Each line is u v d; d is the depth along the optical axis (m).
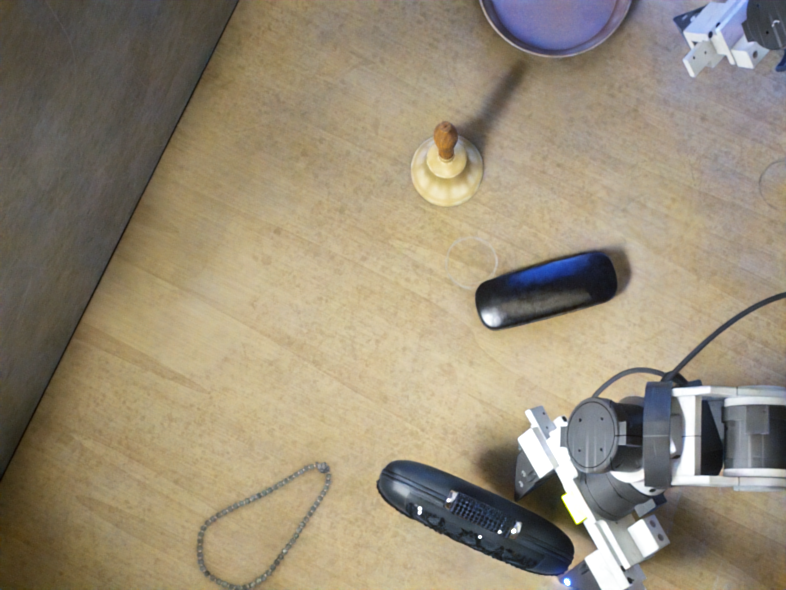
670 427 1.128
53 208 1.313
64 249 1.389
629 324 1.527
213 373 1.525
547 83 1.548
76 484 1.517
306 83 1.550
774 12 1.156
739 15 1.266
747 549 1.508
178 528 1.512
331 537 1.511
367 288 1.532
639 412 1.120
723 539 1.509
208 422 1.521
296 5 1.556
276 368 1.525
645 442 1.092
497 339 1.527
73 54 1.201
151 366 1.526
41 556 1.511
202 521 1.513
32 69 1.138
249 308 1.531
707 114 1.545
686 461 1.095
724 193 1.538
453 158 1.478
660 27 1.553
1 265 1.257
